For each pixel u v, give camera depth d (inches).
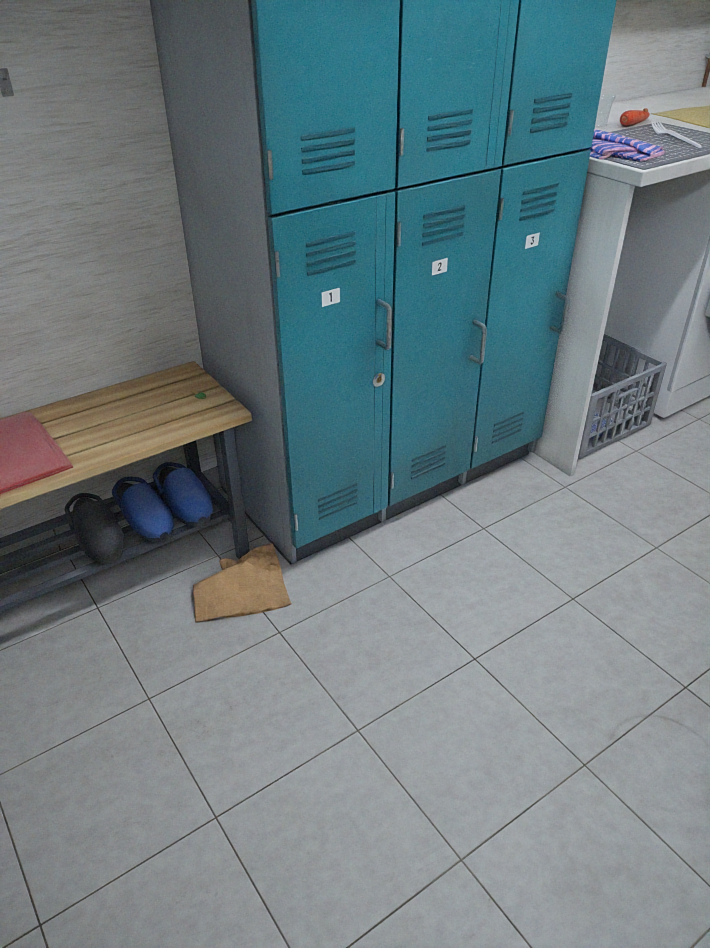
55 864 53.68
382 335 67.84
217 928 50.26
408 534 82.38
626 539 81.65
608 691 65.61
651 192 90.19
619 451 95.12
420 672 67.30
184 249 71.59
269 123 51.82
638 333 98.85
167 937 49.82
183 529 74.12
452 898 51.77
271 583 75.90
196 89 58.07
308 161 54.91
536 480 90.25
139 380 74.27
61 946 49.40
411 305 68.08
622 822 56.10
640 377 91.99
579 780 58.84
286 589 75.65
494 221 68.93
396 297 66.55
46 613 73.09
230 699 65.00
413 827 55.82
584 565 78.38
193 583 76.36
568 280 79.50
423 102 58.20
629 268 96.50
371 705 64.48
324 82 52.68
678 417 101.57
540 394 86.88
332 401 68.27
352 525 81.24
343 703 64.65
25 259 63.73
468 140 62.49
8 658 68.65
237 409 69.85
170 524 72.29
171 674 67.17
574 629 71.33
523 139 66.05
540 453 93.77
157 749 61.10
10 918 50.79
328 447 70.91
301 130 53.46
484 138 63.45
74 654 69.01
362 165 57.81
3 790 58.25
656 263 92.99
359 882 52.64
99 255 67.19
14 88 57.20
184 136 62.89
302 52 50.71
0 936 49.89
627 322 99.69
